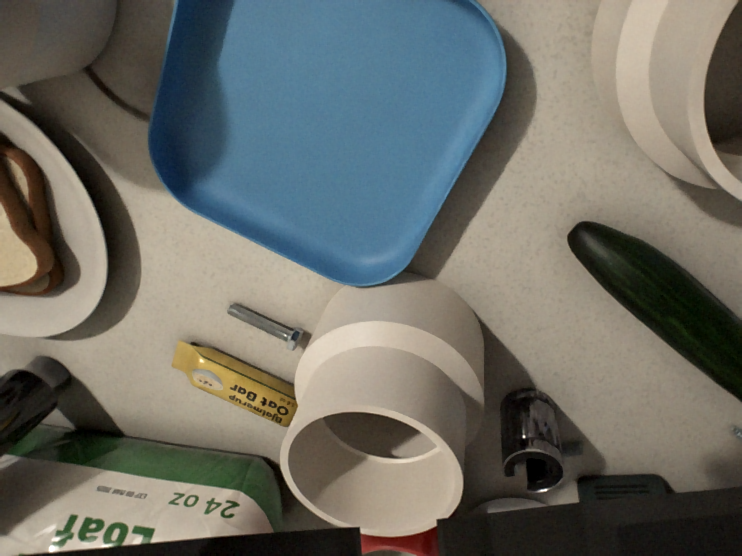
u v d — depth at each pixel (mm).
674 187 301
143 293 400
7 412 398
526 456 339
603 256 297
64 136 347
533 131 299
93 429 487
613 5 237
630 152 296
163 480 426
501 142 304
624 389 373
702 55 165
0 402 399
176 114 321
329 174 328
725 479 398
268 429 450
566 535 52
